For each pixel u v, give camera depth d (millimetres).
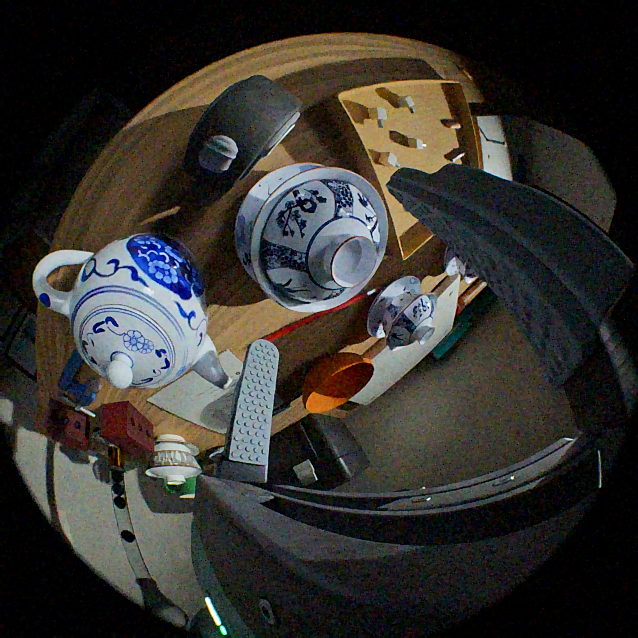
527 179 226
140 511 370
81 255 54
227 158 54
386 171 141
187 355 92
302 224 90
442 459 410
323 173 86
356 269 115
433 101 84
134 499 396
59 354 80
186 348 89
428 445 454
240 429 81
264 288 116
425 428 486
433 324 393
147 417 201
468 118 92
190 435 277
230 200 114
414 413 526
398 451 489
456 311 487
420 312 218
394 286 252
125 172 57
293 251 97
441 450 426
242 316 185
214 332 180
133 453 160
